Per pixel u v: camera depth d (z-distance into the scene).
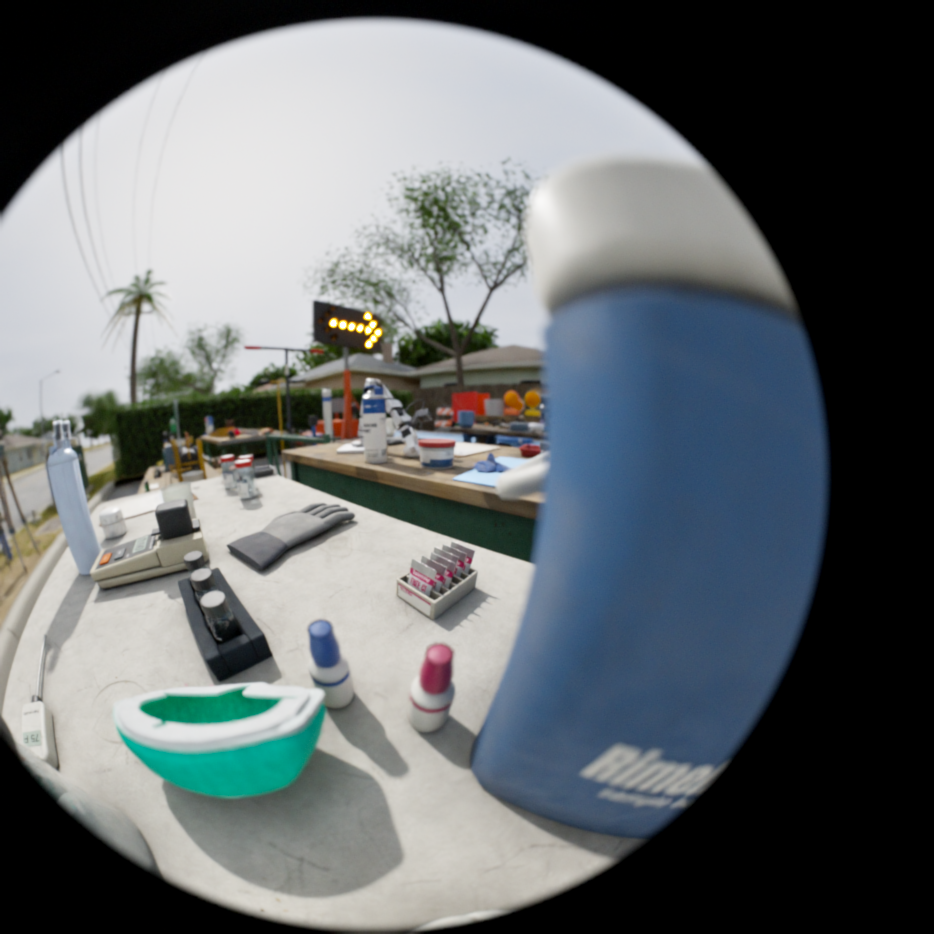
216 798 0.061
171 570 0.307
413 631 0.238
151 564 0.290
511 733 0.065
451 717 0.140
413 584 0.279
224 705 0.133
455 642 0.217
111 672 0.126
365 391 0.760
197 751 0.052
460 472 0.627
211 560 0.364
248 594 0.292
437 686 0.118
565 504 0.053
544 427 2.063
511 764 0.062
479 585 0.300
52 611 0.152
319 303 3.798
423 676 0.123
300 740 0.077
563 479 0.054
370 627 0.246
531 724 0.056
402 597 0.286
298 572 0.347
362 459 0.840
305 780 0.092
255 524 0.508
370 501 0.801
